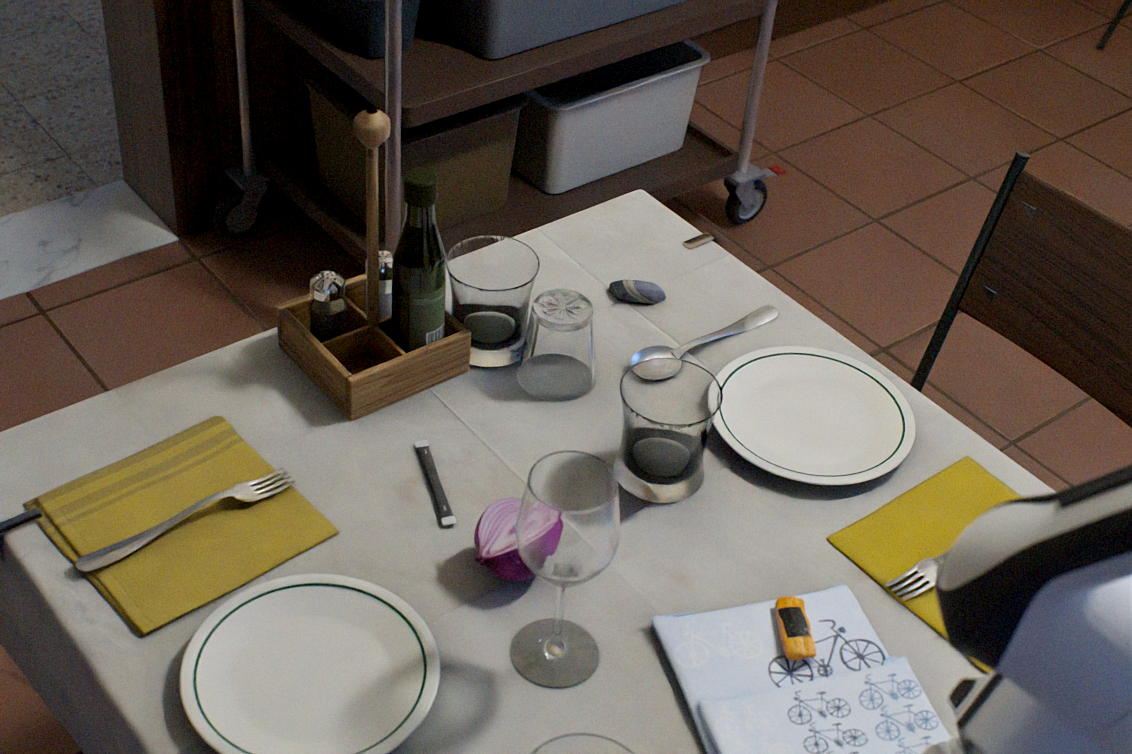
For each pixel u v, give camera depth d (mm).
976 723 946
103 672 1209
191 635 1243
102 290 2791
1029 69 3690
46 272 2813
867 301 2927
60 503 1342
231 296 2804
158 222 2957
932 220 3156
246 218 2906
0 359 2624
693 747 1193
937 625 1302
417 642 1234
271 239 2946
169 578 1285
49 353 2645
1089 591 823
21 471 1371
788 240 3064
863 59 3668
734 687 1231
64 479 1367
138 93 2824
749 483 1425
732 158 2948
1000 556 833
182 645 1234
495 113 2631
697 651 1252
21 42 3452
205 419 1440
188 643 1236
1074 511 802
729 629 1271
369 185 1389
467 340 1490
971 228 3143
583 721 1205
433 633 1262
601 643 1266
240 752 1141
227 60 2779
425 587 1300
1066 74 3683
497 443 1442
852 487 1430
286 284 2841
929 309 2920
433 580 1306
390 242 2498
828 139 3374
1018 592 818
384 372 1440
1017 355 2830
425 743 1178
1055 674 834
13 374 2597
